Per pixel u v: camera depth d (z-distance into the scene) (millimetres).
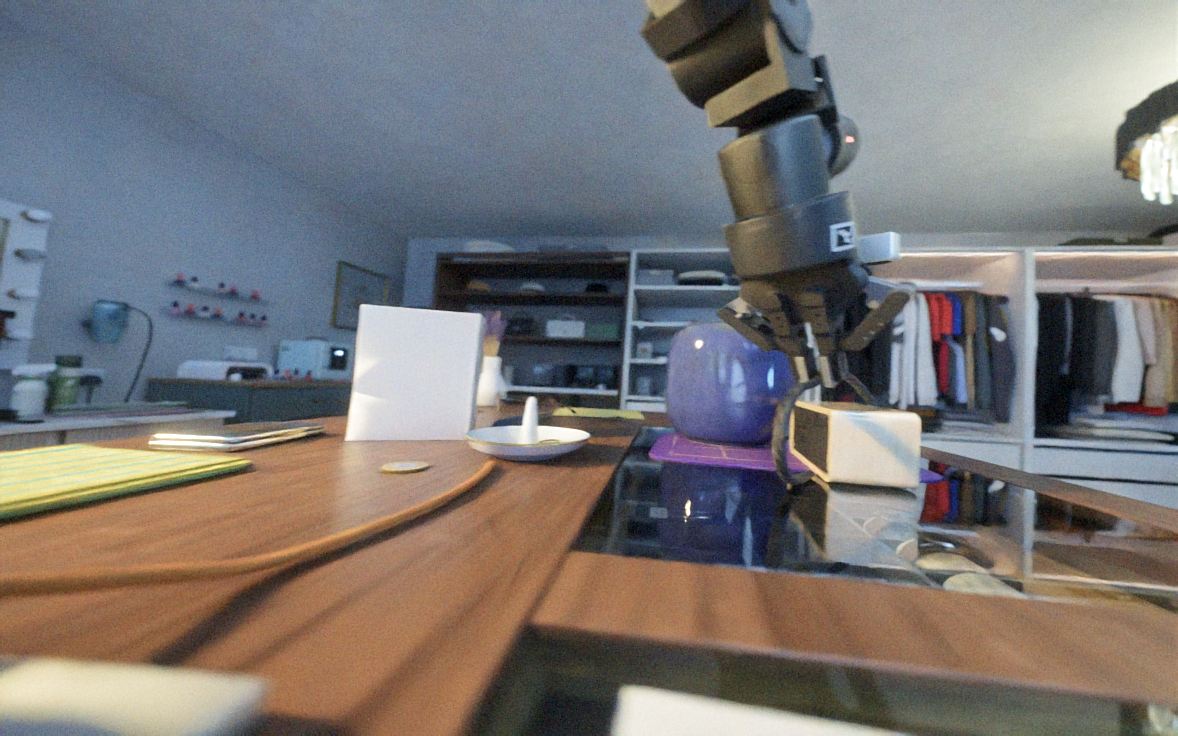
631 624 107
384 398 376
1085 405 2029
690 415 408
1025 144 1607
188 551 138
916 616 117
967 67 1240
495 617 108
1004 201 2087
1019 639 108
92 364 1418
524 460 307
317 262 2284
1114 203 2060
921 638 106
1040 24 1087
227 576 116
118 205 1458
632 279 2197
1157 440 1935
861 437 267
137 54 1324
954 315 1977
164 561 131
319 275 2302
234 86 1458
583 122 1582
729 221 2486
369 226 2652
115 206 1450
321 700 79
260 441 318
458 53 1266
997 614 120
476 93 1443
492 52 1256
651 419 684
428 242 3025
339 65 1336
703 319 2686
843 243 219
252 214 1919
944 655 100
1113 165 1727
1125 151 1217
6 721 63
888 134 1580
